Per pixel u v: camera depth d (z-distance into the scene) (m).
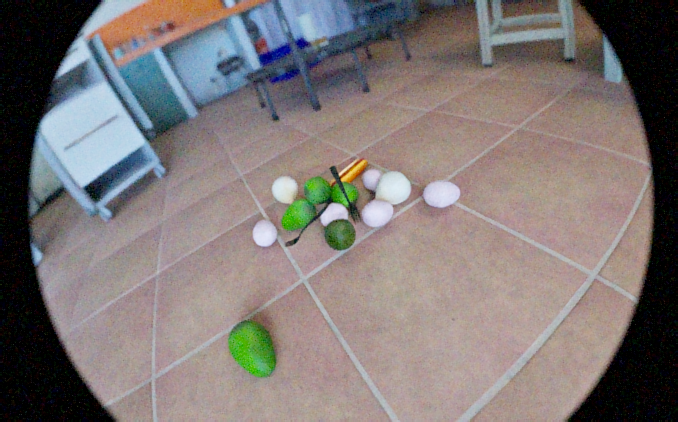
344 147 1.006
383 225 0.610
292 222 0.669
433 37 2.196
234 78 3.827
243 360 0.398
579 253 0.400
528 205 0.514
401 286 0.473
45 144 1.029
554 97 0.804
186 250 0.804
